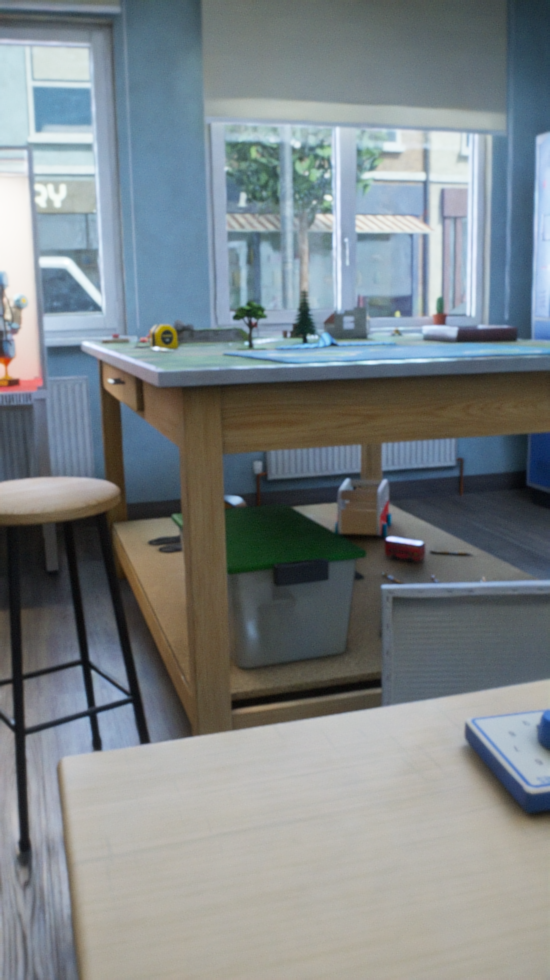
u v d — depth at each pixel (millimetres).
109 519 3232
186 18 3786
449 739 499
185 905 362
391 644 1572
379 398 1660
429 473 4580
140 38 3749
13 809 1753
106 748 2002
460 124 4131
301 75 3872
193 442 1564
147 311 3999
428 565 2605
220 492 1597
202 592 1626
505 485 4723
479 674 1609
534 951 328
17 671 1580
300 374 1541
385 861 388
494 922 346
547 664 1606
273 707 1734
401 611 1581
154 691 2304
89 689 1953
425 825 415
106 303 3971
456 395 1705
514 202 4410
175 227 3958
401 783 453
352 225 4249
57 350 3920
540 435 4201
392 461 4453
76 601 1878
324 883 374
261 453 4294
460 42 4051
